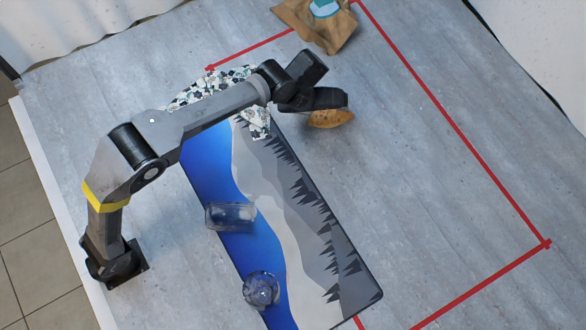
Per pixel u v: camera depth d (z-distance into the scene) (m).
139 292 0.949
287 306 0.940
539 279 0.972
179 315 0.933
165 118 0.676
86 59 1.159
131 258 0.912
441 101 1.129
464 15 1.229
